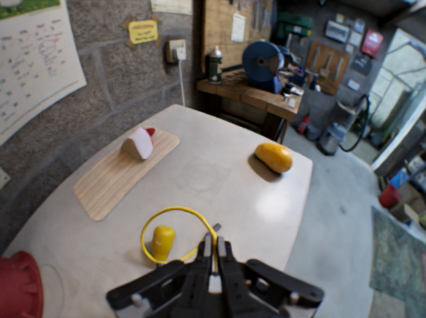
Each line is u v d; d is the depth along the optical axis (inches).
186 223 9.36
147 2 9.37
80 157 13.83
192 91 26.80
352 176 56.97
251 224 9.49
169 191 10.91
